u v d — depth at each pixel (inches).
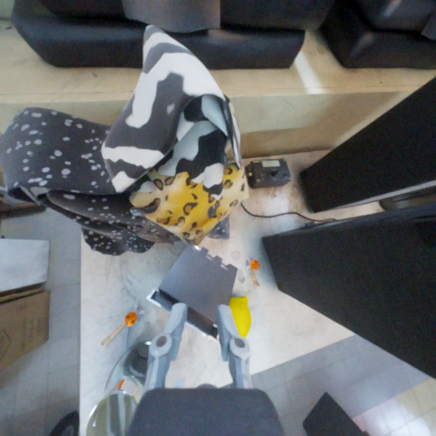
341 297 6.39
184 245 12.67
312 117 12.17
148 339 10.61
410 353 4.45
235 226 13.70
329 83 10.42
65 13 6.20
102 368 9.88
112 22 6.87
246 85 9.30
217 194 7.18
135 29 7.09
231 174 6.69
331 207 12.58
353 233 5.32
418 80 12.00
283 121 11.94
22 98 7.10
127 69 8.42
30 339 30.42
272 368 37.63
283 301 12.46
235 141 5.98
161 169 6.22
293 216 14.74
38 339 31.77
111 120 8.86
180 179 6.33
